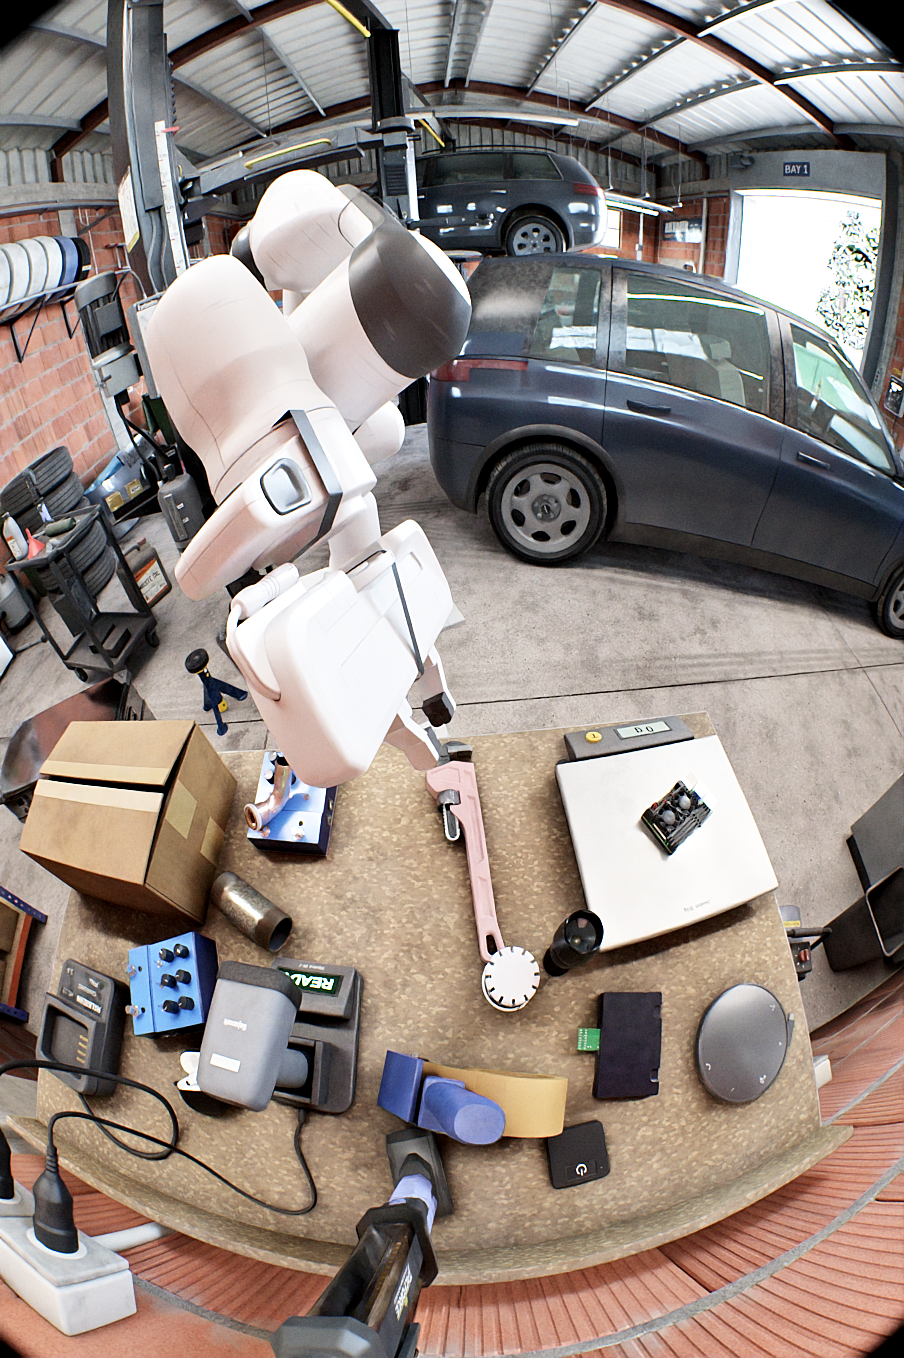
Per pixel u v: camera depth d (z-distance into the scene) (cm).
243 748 169.9
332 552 82.8
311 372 23.0
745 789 141.8
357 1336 5.1
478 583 226.4
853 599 211.2
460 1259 21.2
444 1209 24.1
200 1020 34.8
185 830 44.8
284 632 17.0
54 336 246.8
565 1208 25.2
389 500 294.8
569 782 51.2
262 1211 24.9
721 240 448.7
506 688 181.0
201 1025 35.4
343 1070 34.9
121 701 143.1
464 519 270.1
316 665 17.9
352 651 20.9
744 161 265.2
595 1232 22.5
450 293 20.2
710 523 187.6
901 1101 18.1
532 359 159.4
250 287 16.9
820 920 105.0
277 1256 18.8
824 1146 18.3
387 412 66.9
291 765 19.0
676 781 49.7
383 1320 6.9
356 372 23.2
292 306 49.7
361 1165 29.5
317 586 19.9
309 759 18.5
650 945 41.9
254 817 46.6
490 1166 29.2
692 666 182.1
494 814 54.1
